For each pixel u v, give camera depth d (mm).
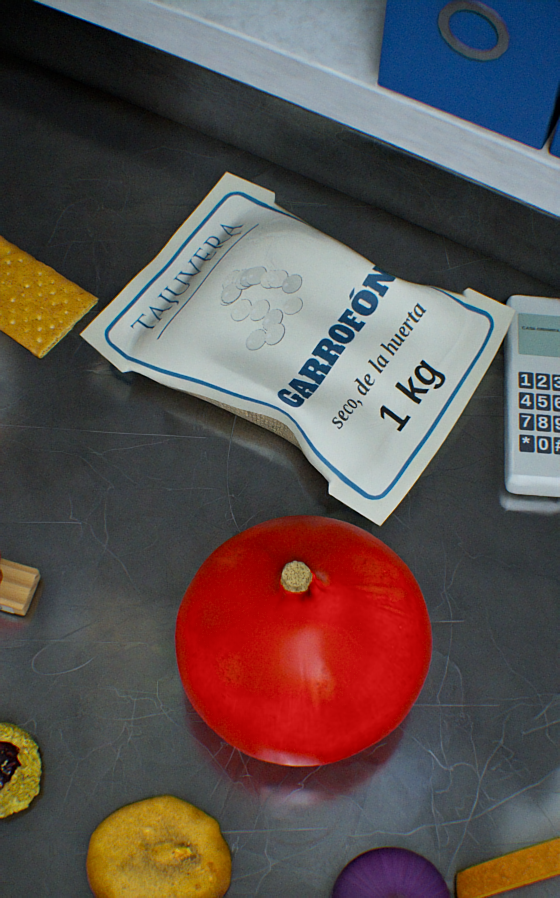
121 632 898
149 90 1087
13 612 895
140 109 1111
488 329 979
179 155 1088
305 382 952
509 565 927
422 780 855
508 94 517
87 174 1078
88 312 1016
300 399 934
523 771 858
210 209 1043
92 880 811
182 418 975
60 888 816
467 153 553
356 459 931
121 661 888
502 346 1010
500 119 530
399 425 954
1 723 853
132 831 822
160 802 834
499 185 559
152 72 1065
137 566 920
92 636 896
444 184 1003
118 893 804
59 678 882
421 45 517
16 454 958
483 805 848
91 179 1075
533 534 938
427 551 930
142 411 977
